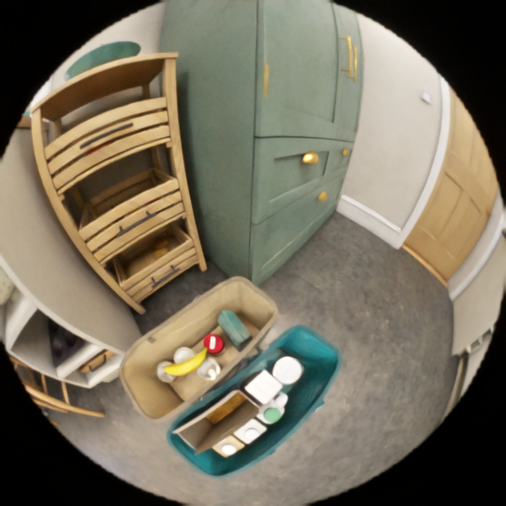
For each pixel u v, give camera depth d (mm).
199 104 305
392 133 561
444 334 362
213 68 202
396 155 632
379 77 324
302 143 370
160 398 280
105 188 482
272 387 228
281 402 268
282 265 835
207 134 357
